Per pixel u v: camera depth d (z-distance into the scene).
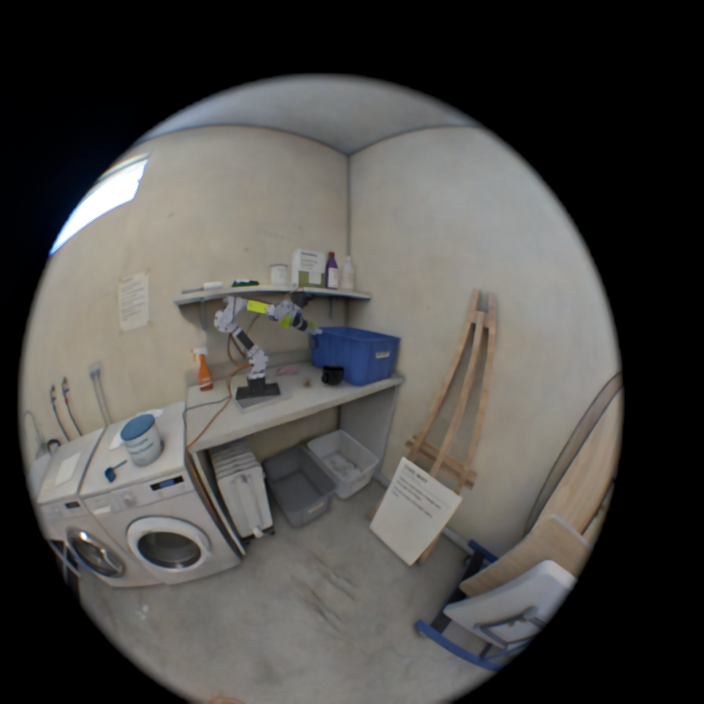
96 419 0.593
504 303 0.541
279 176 0.718
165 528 0.492
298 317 0.837
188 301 0.742
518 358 0.553
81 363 0.434
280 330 1.236
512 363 0.589
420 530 0.885
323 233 1.100
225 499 0.846
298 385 1.011
